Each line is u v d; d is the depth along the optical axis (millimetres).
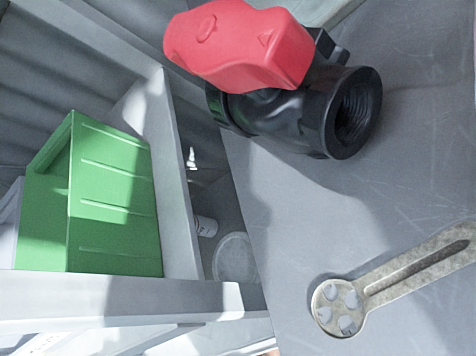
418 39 212
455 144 183
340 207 219
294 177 250
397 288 181
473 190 172
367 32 239
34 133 721
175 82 551
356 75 161
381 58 226
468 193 173
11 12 504
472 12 195
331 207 223
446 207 178
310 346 209
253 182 276
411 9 221
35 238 432
